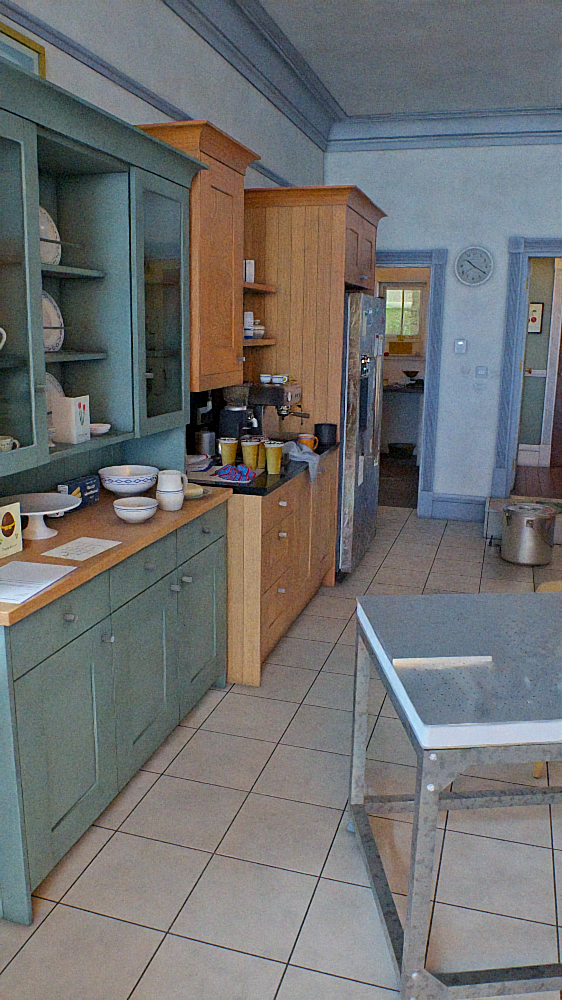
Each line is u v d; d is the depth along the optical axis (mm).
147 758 2595
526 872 2193
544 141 5577
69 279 2656
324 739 2919
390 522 6255
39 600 1861
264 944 1918
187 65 3534
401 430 9355
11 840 1904
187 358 3046
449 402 6189
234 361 3509
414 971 1639
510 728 1524
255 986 1788
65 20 2575
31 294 2025
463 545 5616
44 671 1947
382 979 1813
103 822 2393
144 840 2313
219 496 3006
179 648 2794
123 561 2321
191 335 3096
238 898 2079
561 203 5643
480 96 5157
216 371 3306
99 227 2583
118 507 2518
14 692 1827
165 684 2701
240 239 3456
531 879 2163
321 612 4241
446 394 6183
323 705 3187
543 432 7618
